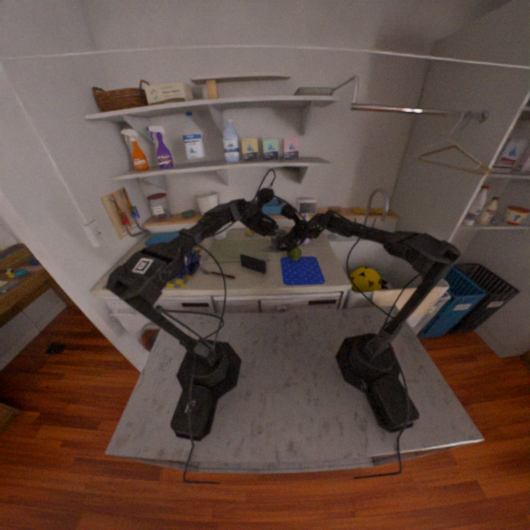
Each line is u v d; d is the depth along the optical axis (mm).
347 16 783
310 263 962
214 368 516
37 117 598
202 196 1287
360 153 1170
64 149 708
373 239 430
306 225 624
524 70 523
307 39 838
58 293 1820
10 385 1232
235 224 1298
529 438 919
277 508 799
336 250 1275
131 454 404
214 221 428
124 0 727
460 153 780
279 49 862
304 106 962
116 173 1019
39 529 708
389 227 1319
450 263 315
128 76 899
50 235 663
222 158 1185
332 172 1247
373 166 1217
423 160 916
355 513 770
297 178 1272
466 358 1351
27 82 558
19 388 1219
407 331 672
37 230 616
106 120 900
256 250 1064
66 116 706
